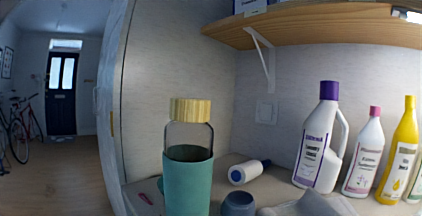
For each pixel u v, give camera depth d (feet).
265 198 0.948
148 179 1.124
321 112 0.961
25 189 1.880
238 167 1.078
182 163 0.523
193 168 0.530
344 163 0.995
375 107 0.658
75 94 8.563
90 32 8.073
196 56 1.487
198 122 0.553
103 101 1.582
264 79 1.681
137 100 1.109
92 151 6.896
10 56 3.335
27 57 5.014
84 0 4.330
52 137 6.912
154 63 1.179
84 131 9.226
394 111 0.630
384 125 0.712
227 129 1.955
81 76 8.796
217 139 1.832
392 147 0.519
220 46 1.724
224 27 1.231
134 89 1.083
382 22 0.438
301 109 1.370
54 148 5.646
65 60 7.655
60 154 5.314
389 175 0.470
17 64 4.367
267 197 0.958
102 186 4.219
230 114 1.971
